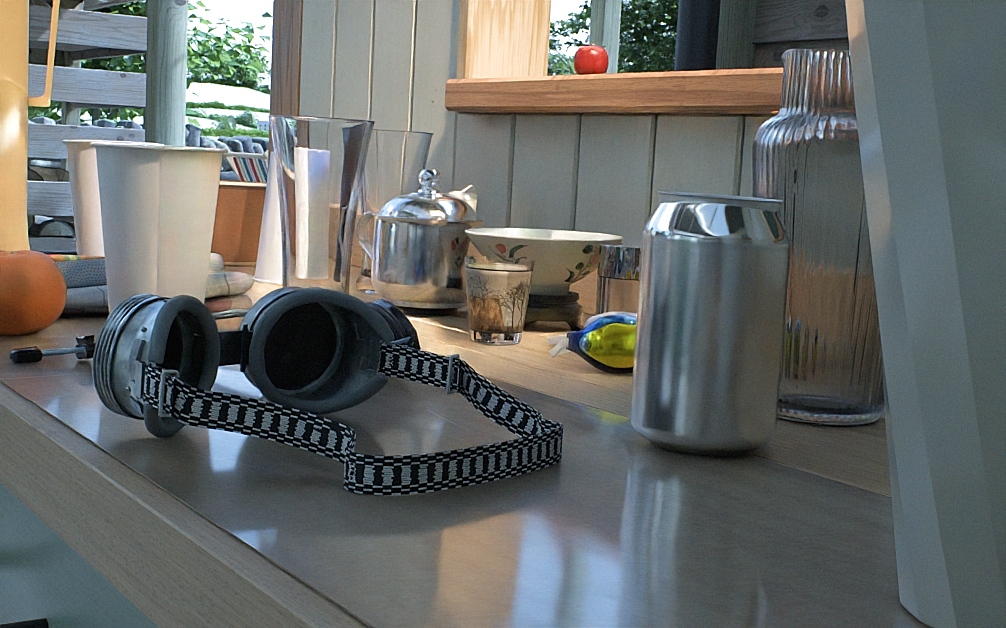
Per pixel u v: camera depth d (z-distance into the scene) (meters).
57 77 3.715
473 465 0.514
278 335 0.639
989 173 0.335
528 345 0.923
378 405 0.668
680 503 0.505
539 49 1.339
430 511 0.475
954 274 0.348
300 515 0.461
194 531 0.440
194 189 0.880
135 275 0.880
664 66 15.955
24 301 0.815
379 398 0.687
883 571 0.432
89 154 1.191
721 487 0.534
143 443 0.557
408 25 1.393
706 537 0.460
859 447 0.635
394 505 0.480
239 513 0.459
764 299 0.577
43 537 0.651
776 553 0.446
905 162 0.357
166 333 0.542
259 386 0.620
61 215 3.771
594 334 0.814
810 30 1.968
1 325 0.817
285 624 0.374
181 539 0.440
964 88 0.335
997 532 0.354
